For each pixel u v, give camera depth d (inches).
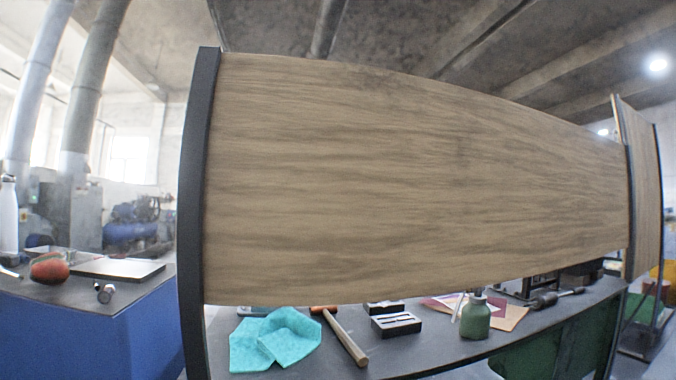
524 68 280.80
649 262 35.02
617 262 39.41
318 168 16.85
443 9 205.13
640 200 34.03
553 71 248.89
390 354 19.36
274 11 219.76
